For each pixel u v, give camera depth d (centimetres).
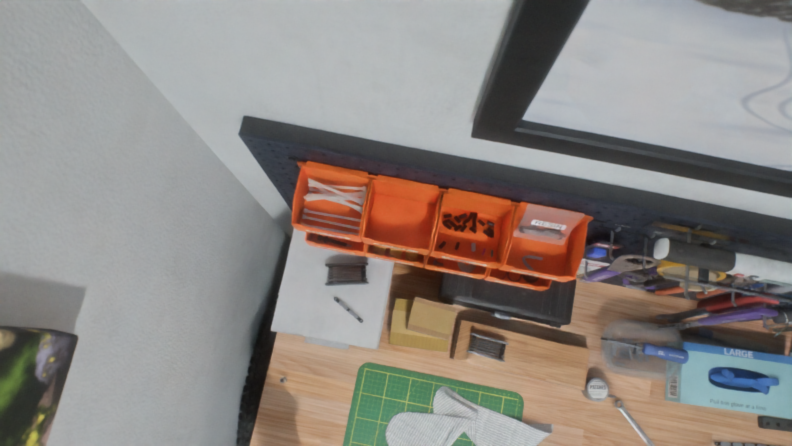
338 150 71.9
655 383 116.8
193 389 105.0
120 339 72.6
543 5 36.3
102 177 61.4
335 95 61.6
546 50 41.2
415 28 46.0
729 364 111.1
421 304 107.4
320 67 55.9
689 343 112.3
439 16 43.8
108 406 72.5
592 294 120.9
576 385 112.4
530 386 116.3
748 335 119.3
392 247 79.6
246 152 89.0
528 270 76.8
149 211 74.0
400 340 110.4
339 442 113.2
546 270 80.3
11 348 46.4
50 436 60.4
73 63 52.5
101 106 58.5
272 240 142.9
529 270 76.8
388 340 118.0
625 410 114.9
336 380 116.0
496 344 112.2
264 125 72.5
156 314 82.3
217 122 77.9
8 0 43.6
